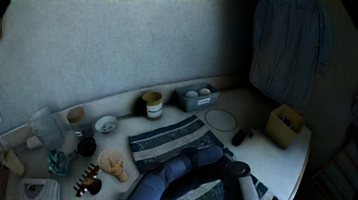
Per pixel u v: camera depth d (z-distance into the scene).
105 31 0.295
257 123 0.464
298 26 0.248
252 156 0.326
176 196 0.067
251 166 0.296
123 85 0.437
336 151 0.201
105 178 0.255
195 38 0.463
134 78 0.444
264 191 0.216
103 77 0.379
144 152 0.339
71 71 0.300
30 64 0.176
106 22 0.279
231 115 0.509
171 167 0.066
